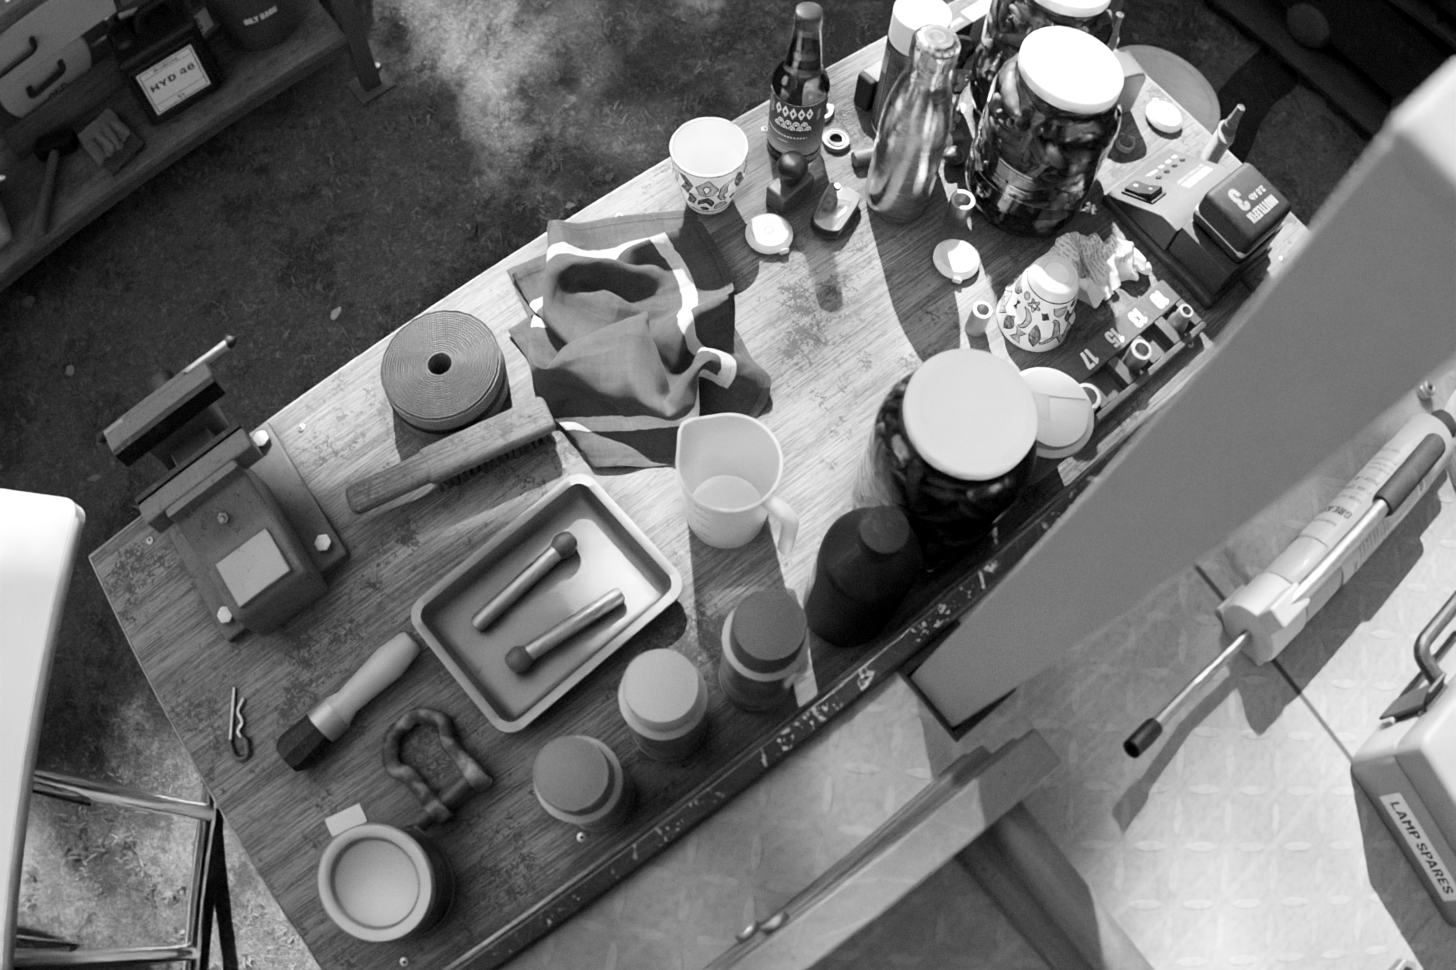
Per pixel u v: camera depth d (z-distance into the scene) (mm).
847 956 693
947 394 801
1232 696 764
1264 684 767
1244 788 737
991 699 651
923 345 1073
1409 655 775
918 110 958
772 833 726
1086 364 1047
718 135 1081
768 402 1046
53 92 1880
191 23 1768
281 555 887
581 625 942
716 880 712
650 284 1083
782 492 1012
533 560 979
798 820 729
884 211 1108
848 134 1172
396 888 800
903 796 736
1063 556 460
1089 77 930
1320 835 721
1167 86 2256
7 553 1048
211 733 910
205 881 1553
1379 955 681
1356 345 244
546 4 2284
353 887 798
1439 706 664
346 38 2013
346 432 1025
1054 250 1103
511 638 952
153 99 1845
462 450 977
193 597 958
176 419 905
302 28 2015
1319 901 701
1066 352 1075
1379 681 767
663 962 690
